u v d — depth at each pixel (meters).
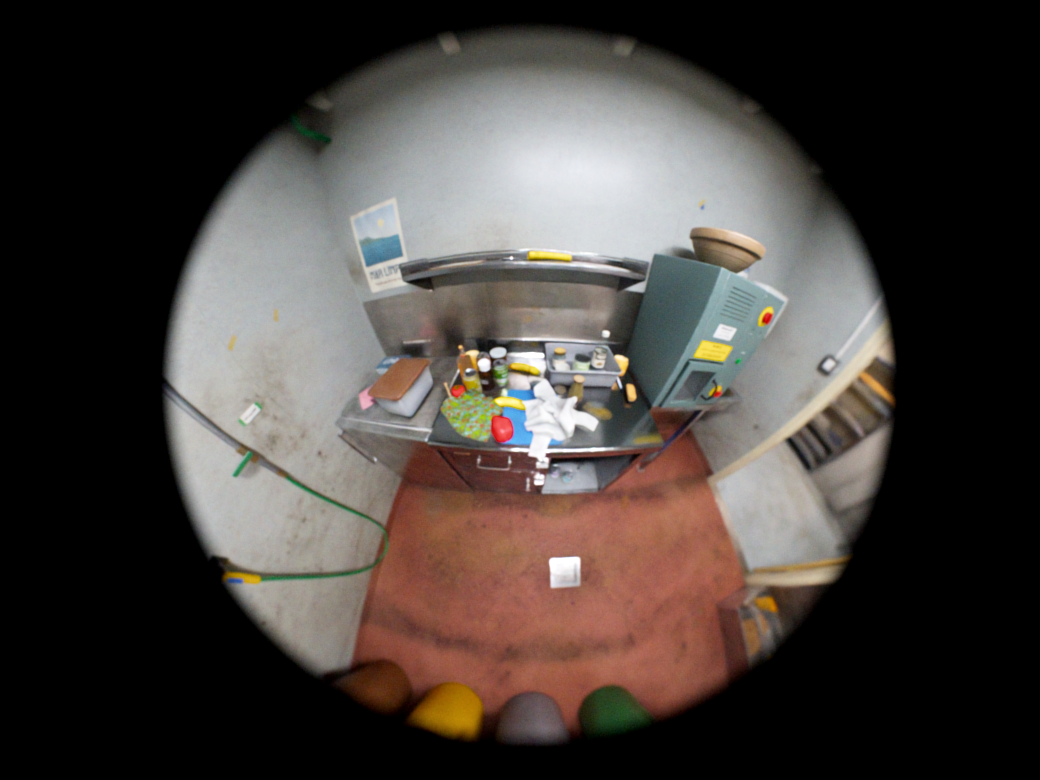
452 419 0.653
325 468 0.542
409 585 0.648
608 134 0.284
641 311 0.761
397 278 0.686
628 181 0.402
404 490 1.147
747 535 0.666
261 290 0.236
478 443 0.581
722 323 0.405
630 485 1.221
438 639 0.427
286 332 0.371
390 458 0.811
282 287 0.313
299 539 0.304
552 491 1.079
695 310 0.430
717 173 0.269
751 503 0.843
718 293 0.345
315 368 0.529
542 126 0.287
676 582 0.614
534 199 0.493
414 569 0.736
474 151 0.351
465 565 0.813
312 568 0.296
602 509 1.103
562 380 0.766
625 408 0.695
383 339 0.934
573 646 0.435
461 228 0.568
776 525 0.603
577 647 0.428
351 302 0.691
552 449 0.568
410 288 0.737
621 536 0.937
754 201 0.276
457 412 0.643
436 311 0.830
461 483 0.975
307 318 0.457
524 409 0.669
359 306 0.753
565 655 0.396
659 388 0.651
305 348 0.469
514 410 0.689
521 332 0.917
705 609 0.412
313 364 0.517
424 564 0.775
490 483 0.936
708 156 0.235
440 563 0.800
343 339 0.680
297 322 0.413
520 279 0.732
